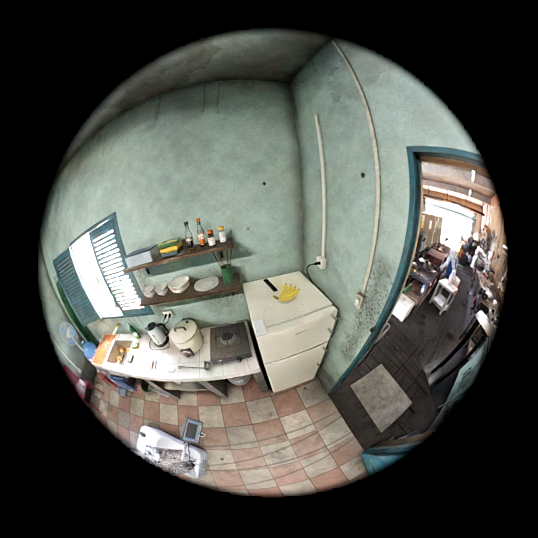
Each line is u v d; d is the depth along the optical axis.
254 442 0.610
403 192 0.322
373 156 0.378
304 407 0.983
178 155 0.650
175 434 0.477
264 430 0.755
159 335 0.945
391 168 0.328
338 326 0.884
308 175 0.871
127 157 0.474
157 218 0.773
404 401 0.583
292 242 1.169
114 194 0.544
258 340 0.673
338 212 0.707
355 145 0.432
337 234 0.762
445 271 2.509
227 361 0.889
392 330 1.627
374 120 0.272
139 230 0.745
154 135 0.497
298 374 1.061
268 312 0.819
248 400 1.103
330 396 1.047
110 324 0.849
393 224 0.407
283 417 0.897
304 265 1.264
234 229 0.991
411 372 0.877
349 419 0.712
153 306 0.992
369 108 0.249
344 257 0.744
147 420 0.467
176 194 0.762
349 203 0.610
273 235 1.097
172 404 0.856
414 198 0.287
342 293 0.809
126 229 0.694
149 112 0.359
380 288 0.523
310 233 1.053
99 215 0.526
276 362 0.828
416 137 0.165
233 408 0.993
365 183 0.477
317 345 0.907
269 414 0.940
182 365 0.820
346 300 0.778
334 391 1.093
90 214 0.466
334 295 0.895
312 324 0.750
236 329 1.121
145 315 0.989
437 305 1.501
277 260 1.192
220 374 0.800
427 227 1.840
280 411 0.969
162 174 0.665
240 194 0.906
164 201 0.748
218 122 0.628
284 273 1.264
